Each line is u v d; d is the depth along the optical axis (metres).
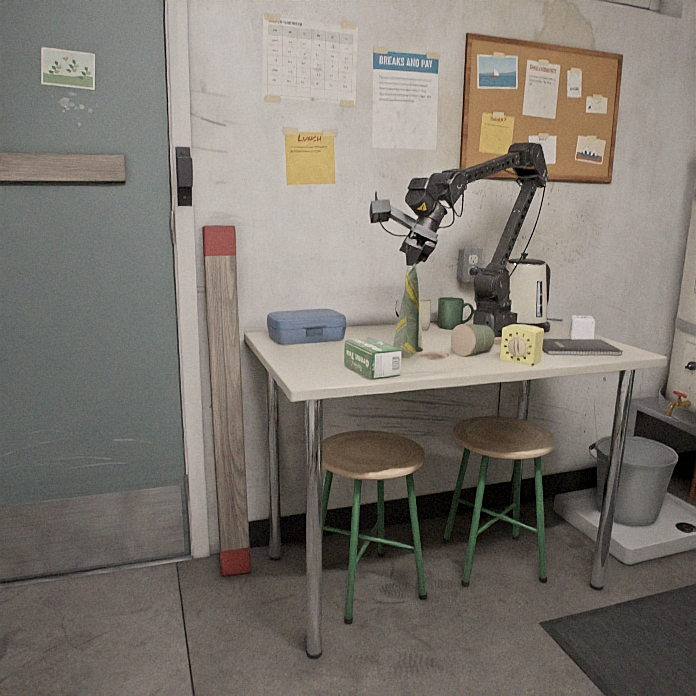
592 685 1.436
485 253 2.041
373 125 1.814
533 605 1.738
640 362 1.573
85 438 1.760
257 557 1.961
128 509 1.851
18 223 1.571
